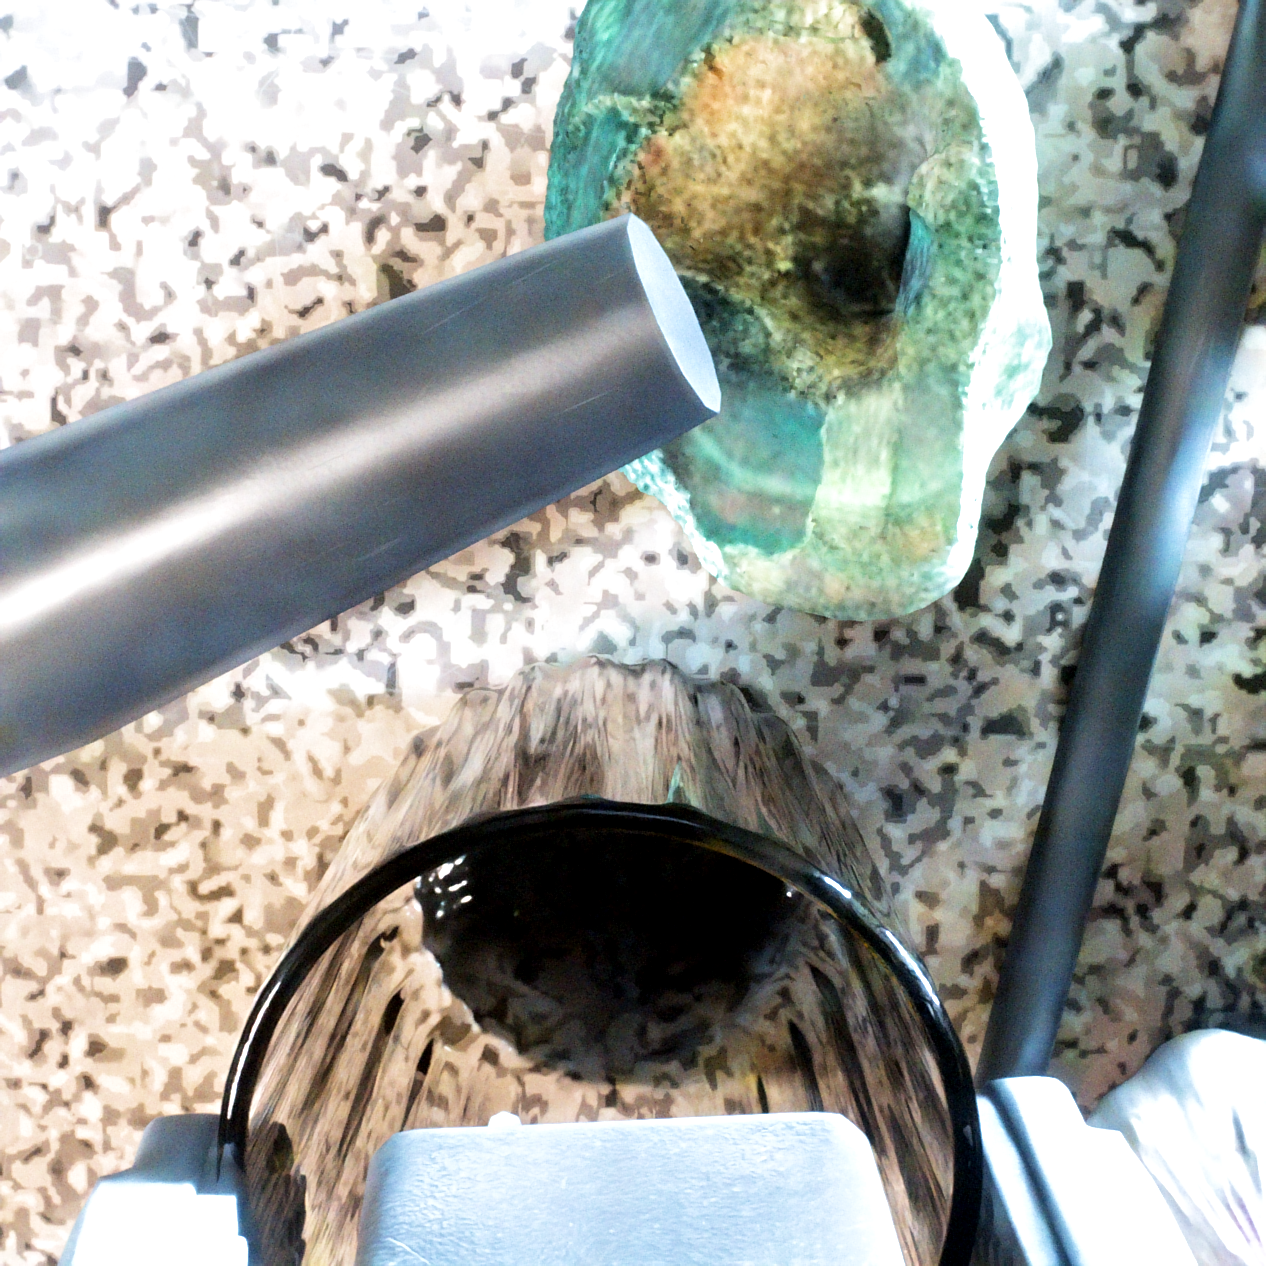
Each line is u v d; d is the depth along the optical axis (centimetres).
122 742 28.8
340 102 27.7
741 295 25.2
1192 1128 26.2
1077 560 28.4
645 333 15.6
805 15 24.3
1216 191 26.8
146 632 16.6
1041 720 28.6
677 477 25.7
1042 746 28.7
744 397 25.2
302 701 28.7
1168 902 28.9
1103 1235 17.8
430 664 28.6
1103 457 28.2
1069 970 27.8
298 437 16.1
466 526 16.4
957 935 29.0
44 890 29.1
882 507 24.4
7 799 29.0
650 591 28.5
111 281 28.1
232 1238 18.9
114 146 27.8
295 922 29.1
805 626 28.5
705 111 25.0
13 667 16.7
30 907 29.1
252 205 27.9
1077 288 27.9
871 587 24.5
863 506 24.5
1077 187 27.7
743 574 25.2
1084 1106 29.3
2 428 28.3
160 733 28.8
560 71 27.6
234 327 28.1
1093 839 27.6
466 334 15.9
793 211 25.1
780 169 24.9
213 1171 19.5
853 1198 13.1
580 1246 12.6
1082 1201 18.3
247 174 27.9
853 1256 12.4
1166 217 27.8
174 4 27.6
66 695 16.9
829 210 25.0
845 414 24.4
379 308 16.6
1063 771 27.6
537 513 28.4
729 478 25.3
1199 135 27.6
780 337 25.0
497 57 27.6
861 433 24.4
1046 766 28.7
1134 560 27.2
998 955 29.0
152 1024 29.3
